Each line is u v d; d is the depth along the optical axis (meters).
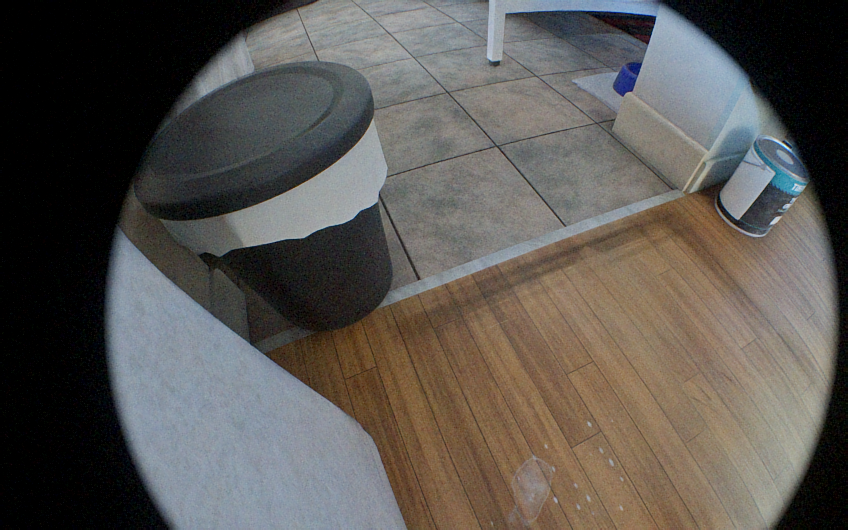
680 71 0.638
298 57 1.187
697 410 0.503
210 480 0.096
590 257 0.656
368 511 0.248
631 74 0.934
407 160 0.806
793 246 0.696
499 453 0.473
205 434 0.105
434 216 0.708
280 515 0.128
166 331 0.104
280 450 0.156
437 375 0.530
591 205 0.733
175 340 0.108
